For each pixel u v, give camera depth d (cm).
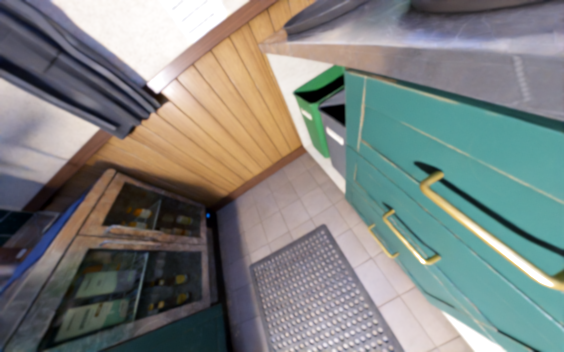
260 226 108.4
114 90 44.3
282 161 123.5
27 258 45.1
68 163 56.3
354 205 71.8
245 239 107.9
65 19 33.6
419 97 14.7
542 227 10.9
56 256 37.4
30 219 60.8
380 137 25.4
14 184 53.4
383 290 60.9
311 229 91.3
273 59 61.2
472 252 18.9
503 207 13.0
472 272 21.3
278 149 112.7
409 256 42.1
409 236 35.4
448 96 12.5
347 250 76.3
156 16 40.6
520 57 7.5
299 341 62.8
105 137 56.3
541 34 7.4
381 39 15.3
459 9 11.7
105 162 64.7
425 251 31.8
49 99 38.2
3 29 28.3
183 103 62.6
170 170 84.9
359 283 65.9
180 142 75.3
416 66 13.1
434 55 11.3
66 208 65.9
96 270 61.3
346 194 72.7
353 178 50.2
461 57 9.9
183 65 51.5
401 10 17.5
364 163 36.2
